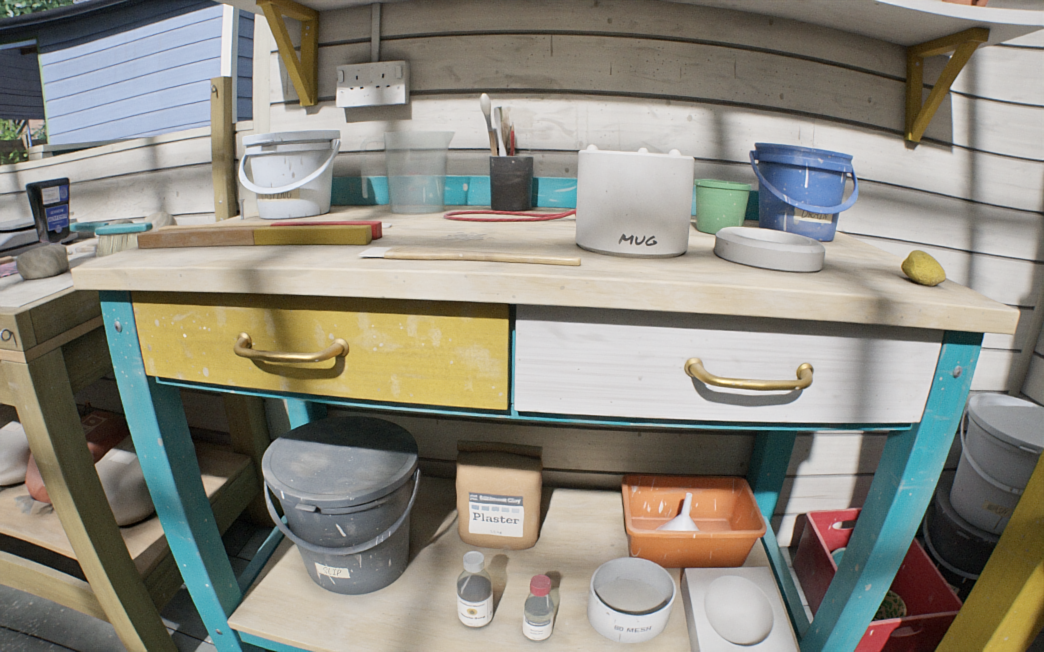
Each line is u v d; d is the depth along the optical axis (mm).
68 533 686
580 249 630
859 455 1167
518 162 942
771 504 1143
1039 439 785
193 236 660
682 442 1206
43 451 626
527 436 1244
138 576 790
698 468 1224
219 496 1122
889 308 470
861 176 962
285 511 861
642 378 558
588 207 601
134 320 615
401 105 1032
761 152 802
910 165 934
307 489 812
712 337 534
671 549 964
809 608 1061
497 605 906
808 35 884
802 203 765
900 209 969
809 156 733
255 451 1265
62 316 644
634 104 983
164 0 2335
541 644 819
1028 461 790
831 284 508
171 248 664
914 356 511
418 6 960
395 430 1006
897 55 860
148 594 810
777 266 550
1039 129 851
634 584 932
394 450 938
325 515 816
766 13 872
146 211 1170
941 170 923
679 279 499
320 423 1018
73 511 660
